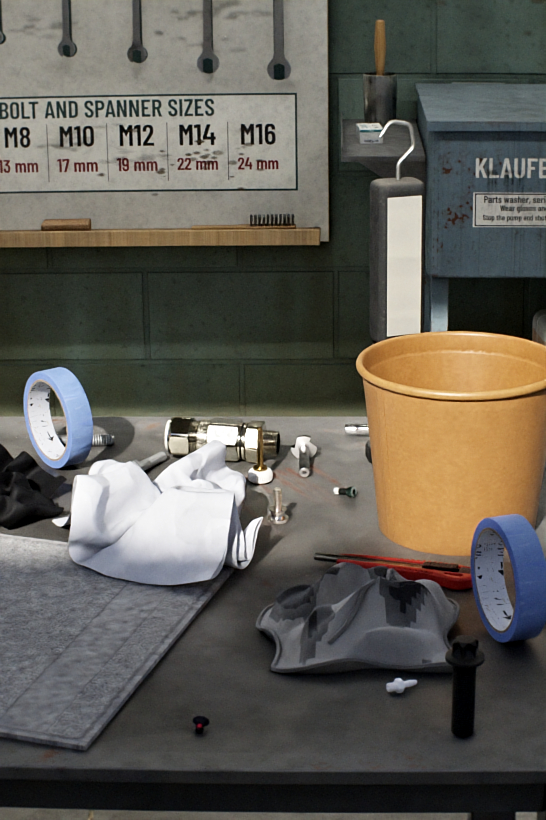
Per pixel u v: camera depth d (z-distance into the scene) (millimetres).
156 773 1126
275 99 3871
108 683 1230
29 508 1509
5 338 4096
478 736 1159
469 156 3356
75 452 1631
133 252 4019
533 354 1516
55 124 3907
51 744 1152
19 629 1315
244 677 1248
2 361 4117
